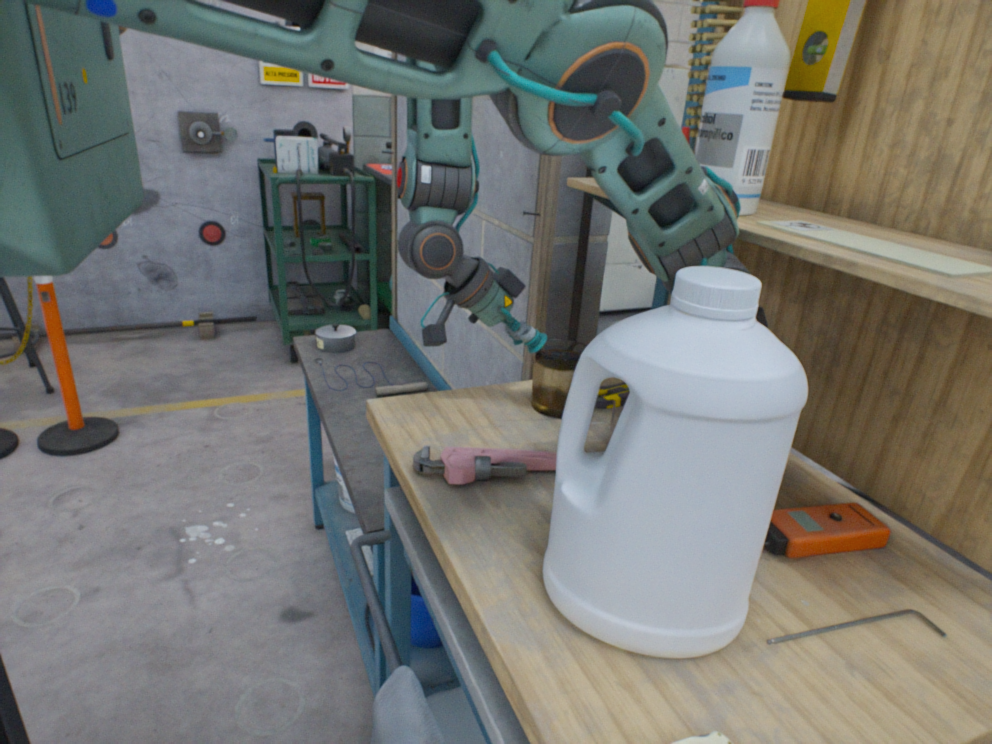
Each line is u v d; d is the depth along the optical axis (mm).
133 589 1746
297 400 2818
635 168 454
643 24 329
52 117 349
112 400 2720
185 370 3032
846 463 763
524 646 538
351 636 1642
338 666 1556
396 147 1664
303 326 3040
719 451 447
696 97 810
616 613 522
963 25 597
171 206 3290
